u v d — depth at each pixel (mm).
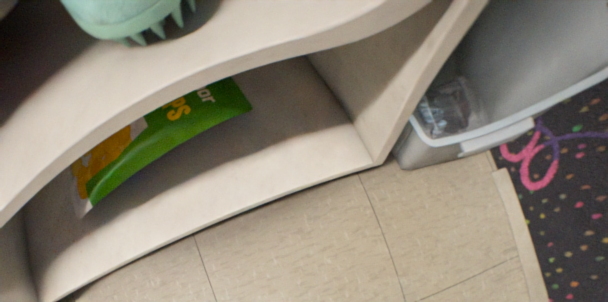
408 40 151
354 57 230
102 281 589
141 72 129
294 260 515
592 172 390
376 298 493
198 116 344
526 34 303
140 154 364
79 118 138
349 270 499
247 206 406
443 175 446
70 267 469
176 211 425
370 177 478
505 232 425
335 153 376
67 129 140
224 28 118
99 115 135
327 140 377
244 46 117
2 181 155
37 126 146
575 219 397
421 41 142
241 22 116
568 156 393
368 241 489
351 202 489
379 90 228
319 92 370
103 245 452
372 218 484
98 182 381
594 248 396
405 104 200
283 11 111
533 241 413
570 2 274
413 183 462
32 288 485
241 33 116
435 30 132
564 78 284
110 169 370
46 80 142
